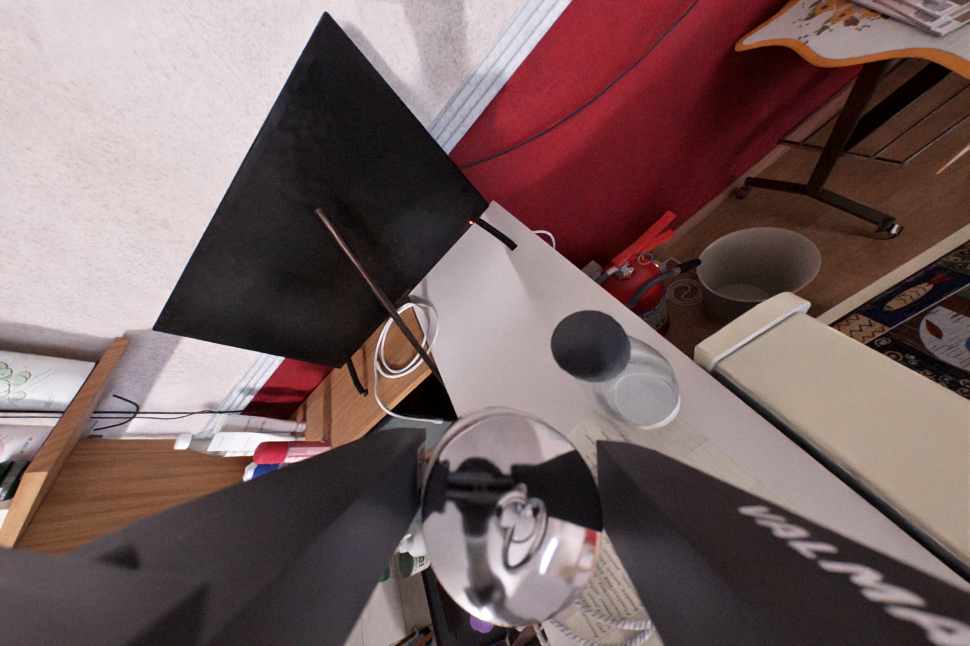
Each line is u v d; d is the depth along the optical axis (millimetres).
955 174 686
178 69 333
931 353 380
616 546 70
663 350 299
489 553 72
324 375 811
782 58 673
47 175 349
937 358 376
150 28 306
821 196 755
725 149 820
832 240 781
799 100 799
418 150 396
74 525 532
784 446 224
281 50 354
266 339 515
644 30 507
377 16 366
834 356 211
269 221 383
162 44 316
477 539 73
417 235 489
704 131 737
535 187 649
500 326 452
